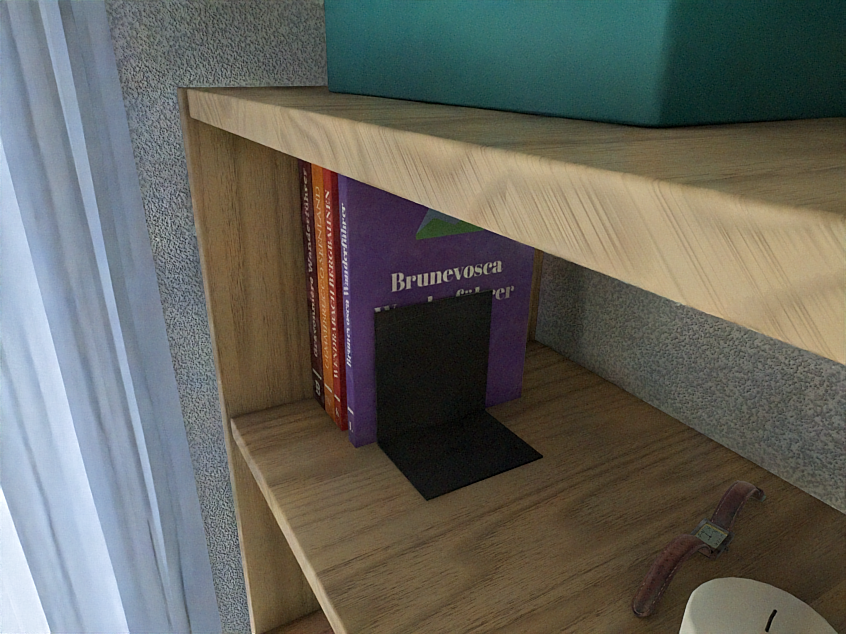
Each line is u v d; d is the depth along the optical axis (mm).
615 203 123
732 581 308
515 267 565
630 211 120
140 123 600
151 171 620
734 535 451
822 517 470
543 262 773
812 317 94
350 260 477
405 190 198
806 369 509
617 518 467
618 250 125
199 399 736
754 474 518
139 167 614
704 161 136
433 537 446
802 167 130
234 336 567
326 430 575
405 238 494
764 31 214
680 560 389
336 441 558
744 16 206
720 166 130
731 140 175
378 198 469
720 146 162
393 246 491
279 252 559
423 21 312
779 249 96
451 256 524
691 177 117
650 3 196
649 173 121
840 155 147
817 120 242
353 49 386
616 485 503
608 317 694
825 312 92
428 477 508
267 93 407
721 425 591
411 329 525
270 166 527
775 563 426
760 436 557
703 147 160
